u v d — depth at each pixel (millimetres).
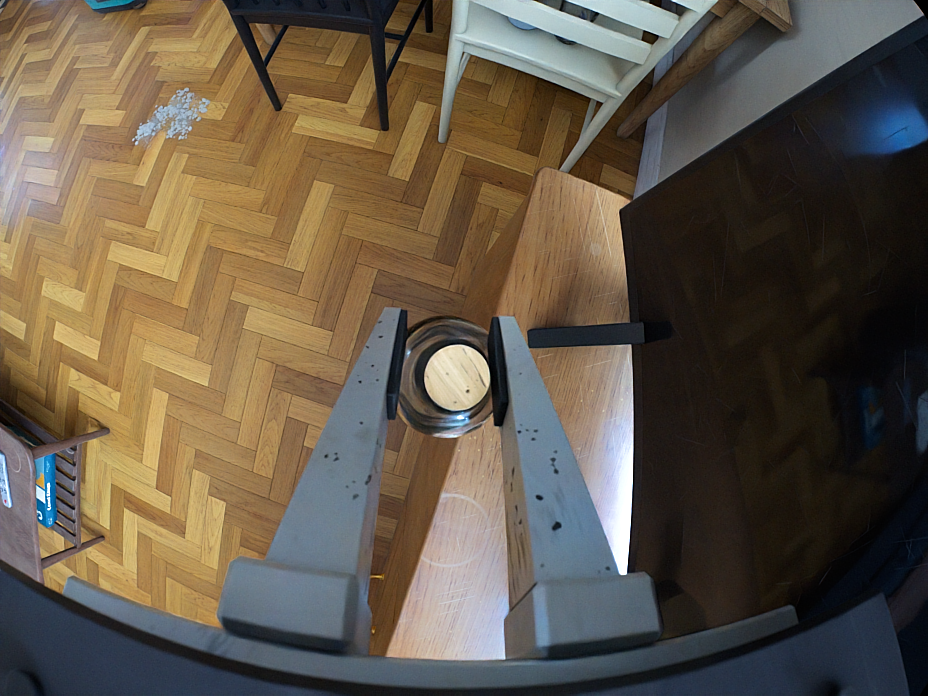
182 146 1106
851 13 311
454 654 385
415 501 664
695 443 241
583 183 379
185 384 1132
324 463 72
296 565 56
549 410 88
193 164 1111
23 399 1081
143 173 1098
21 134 1034
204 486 1143
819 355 137
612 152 1191
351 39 1129
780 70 534
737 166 175
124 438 1120
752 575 172
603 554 61
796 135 129
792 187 140
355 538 61
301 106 1128
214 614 1153
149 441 1127
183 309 1125
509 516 81
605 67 725
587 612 51
